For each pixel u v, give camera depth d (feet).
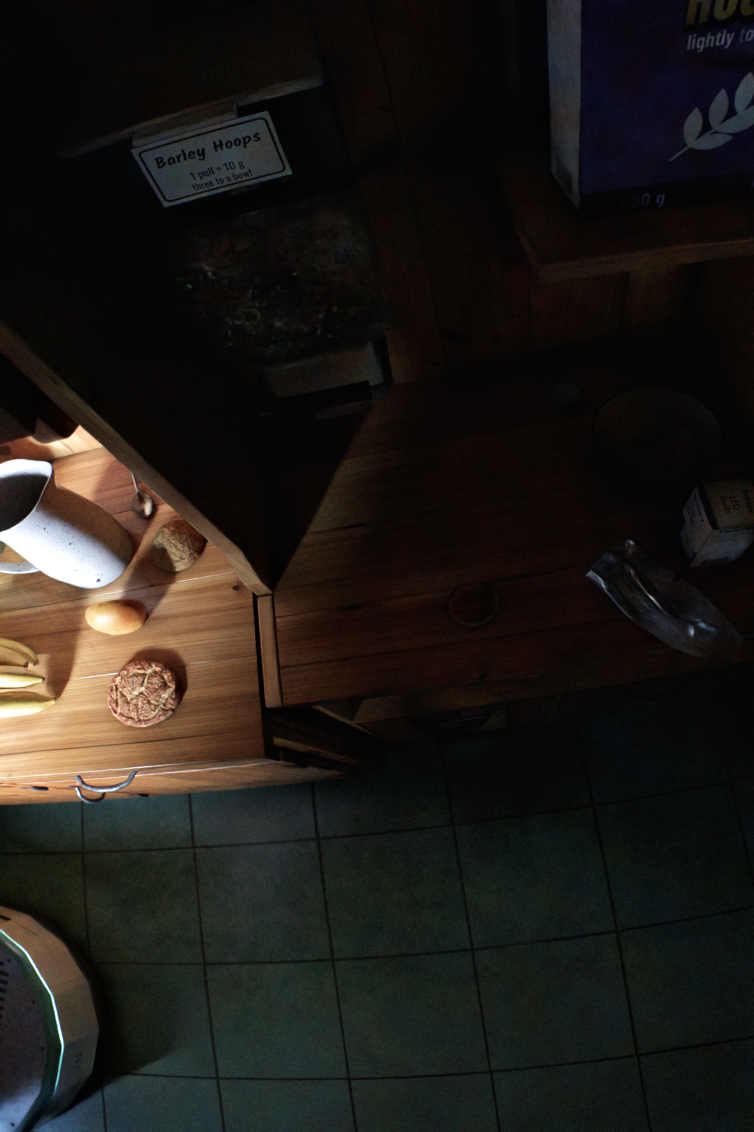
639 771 4.819
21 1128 3.758
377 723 3.806
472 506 2.724
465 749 5.154
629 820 4.690
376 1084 4.224
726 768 4.690
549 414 2.827
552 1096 3.967
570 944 4.411
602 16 0.962
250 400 3.009
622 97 1.124
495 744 5.124
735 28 0.987
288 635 2.657
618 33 0.993
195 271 1.540
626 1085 3.901
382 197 2.054
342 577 2.712
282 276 1.585
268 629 2.684
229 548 2.440
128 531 3.016
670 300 2.632
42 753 2.658
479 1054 4.195
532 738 5.085
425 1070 4.211
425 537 2.710
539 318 2.699
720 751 4.745
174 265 1.517
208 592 2.805
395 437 2.931
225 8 1.394
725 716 4.840
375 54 1.564
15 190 1.334
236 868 5.106
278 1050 4.450
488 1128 3.949
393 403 3.007
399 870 4.875
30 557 2.568
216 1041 4.551
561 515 2.632
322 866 4.998
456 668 2.472
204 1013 4.660
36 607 2.954
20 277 1.327
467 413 2.909
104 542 2.721
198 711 2.602
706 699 4.923
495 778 5.019
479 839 4.856
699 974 4.127
